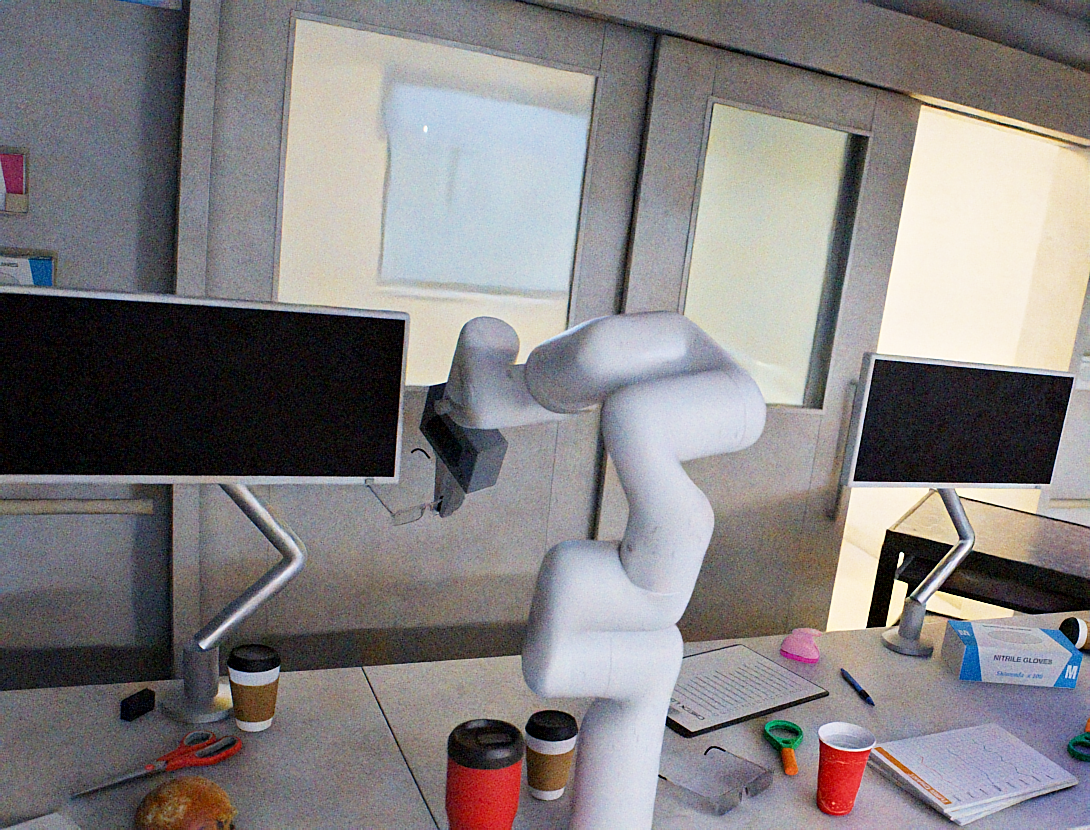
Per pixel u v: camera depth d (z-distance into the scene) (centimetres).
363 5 252.1
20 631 256.6
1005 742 178.4
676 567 111.3
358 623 300.4
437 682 166.9
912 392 190.9
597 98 289.9
